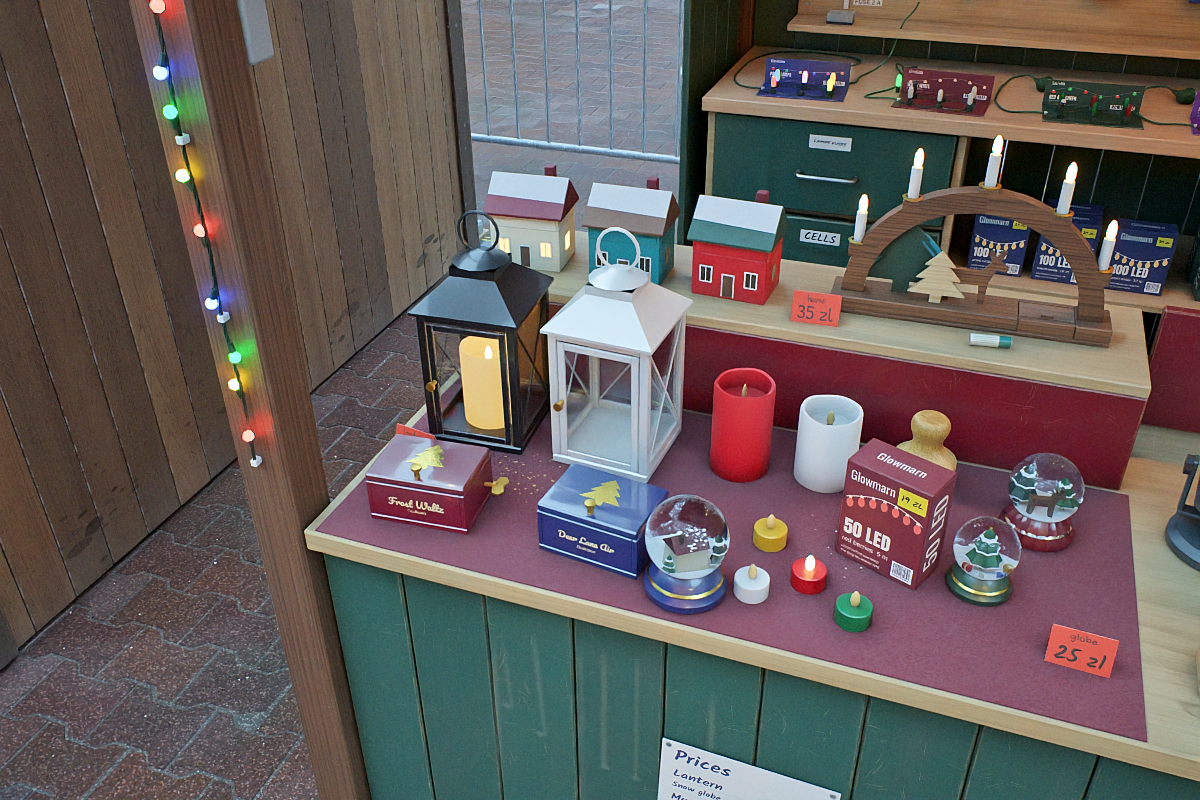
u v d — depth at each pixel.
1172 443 1.375
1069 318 1.304
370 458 2.865
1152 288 2.534
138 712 2.125
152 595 2.417
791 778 1.198
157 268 2.448
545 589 1.156
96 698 2.158
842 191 2.590
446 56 3.533
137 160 2.330
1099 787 1.045
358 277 3.265
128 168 2.309
